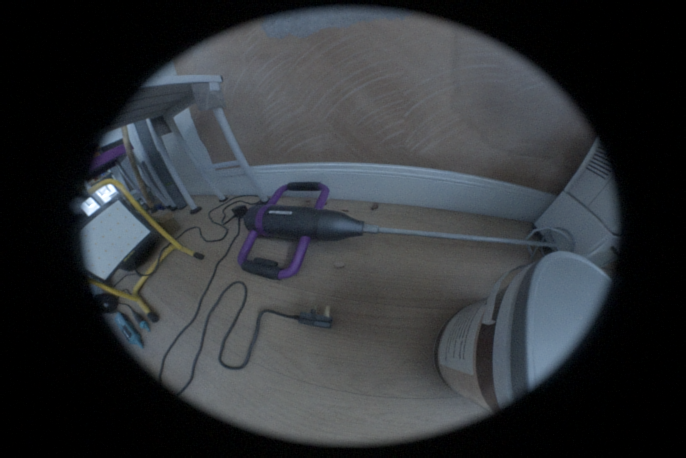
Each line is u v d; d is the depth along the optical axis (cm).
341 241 38.6
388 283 29.3
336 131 35.9
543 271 8.6
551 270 8.5
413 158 38.0
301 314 20.8
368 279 30.3
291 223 32.6
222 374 13.6
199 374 12.2
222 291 26.9
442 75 18.9
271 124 35.9
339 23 11.8
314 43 16.5
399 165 40.7
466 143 30.4
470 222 41.9
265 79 24.4
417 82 21.9
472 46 10.8
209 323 21.2
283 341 20.5
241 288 28.5
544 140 20.7
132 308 18.3
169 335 16.7
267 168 48.3
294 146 41.4
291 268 29.6
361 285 29.3
